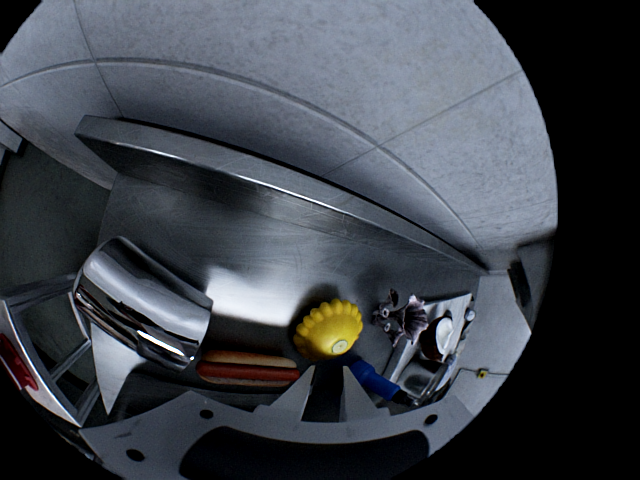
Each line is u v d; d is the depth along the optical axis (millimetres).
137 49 61
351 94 74
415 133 78
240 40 59
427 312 265
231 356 164
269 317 209
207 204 209
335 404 156
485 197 83
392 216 154
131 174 177
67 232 771
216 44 62
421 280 304
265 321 207
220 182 136
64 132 170
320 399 173
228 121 124
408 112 67
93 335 141
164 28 51
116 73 77
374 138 99
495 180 59
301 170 174
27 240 614
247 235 216
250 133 134
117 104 113
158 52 66
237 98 99
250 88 89
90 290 89
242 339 196
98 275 96
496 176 55
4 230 478
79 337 660
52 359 461
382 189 159
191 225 201
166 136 110
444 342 205
